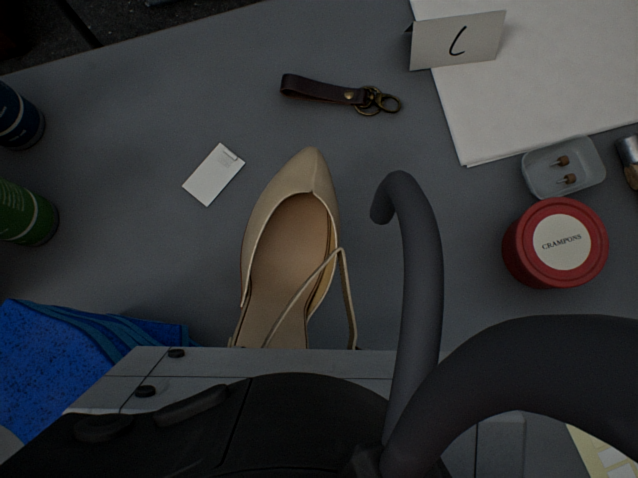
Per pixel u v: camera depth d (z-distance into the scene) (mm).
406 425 51
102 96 535
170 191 514
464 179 506
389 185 93
